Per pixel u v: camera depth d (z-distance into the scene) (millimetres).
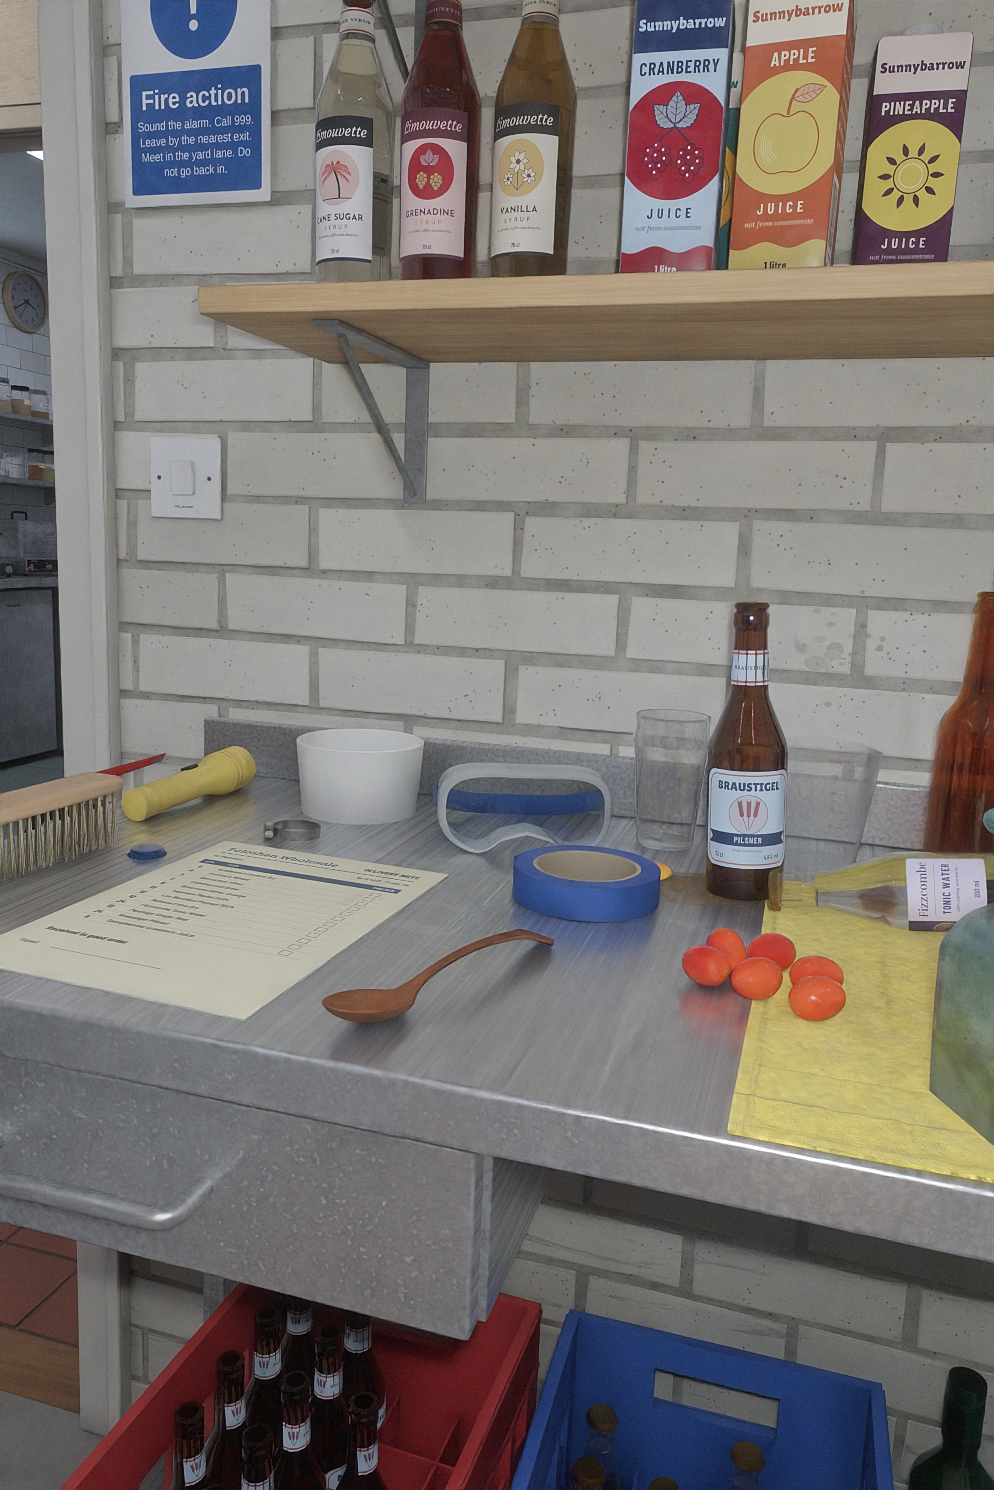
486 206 1060
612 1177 525
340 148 983
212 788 1088
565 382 1066
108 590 1231
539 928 769
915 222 869
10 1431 1439
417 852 942
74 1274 1743
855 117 954
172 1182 619
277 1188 599
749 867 832
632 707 1097
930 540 991
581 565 1088
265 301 876
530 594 1109
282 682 1208
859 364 986
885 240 876
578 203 1035
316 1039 586
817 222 789
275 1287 610
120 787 921
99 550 1216
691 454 1041
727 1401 1187
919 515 994
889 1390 1132
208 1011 612
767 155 793
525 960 709
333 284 857
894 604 1012
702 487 1043
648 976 691
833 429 1004
